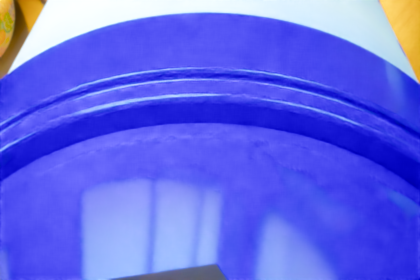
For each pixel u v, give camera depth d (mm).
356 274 77
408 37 513
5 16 515
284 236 77
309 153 84
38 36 120
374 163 88
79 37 98
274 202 79
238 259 75
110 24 101
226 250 76
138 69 88
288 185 81
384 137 87
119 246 77
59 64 94
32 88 93
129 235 77
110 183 81
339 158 86
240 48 90
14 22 534
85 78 89
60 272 77
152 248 76
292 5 108
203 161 82
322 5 113
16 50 558
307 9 109
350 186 83
